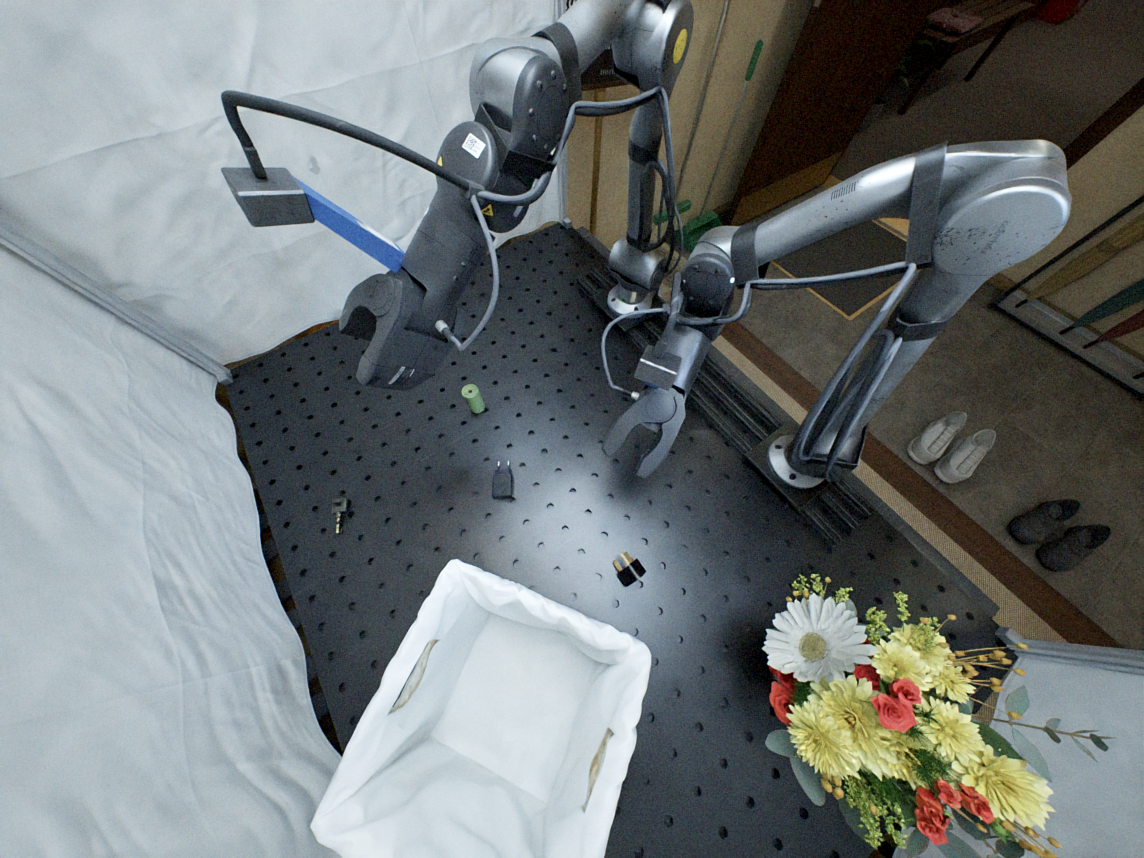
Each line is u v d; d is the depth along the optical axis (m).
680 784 0.479
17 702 0.267
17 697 0.268
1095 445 1.560
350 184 0.665
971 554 1.363
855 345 0.326
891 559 0.602
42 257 0.494
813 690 0.394
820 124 1.869
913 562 0.607
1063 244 1.715
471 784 0.414
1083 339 1.779
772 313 1.895
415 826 0.339
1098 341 1.703
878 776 0.336
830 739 0.353
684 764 0.488
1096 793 0.381
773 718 0.510
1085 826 0.364
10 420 0.370
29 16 0.386
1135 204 1.471
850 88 1.782
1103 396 1.668
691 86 1.446
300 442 0.699
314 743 0.480
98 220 0.517
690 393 0.722
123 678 0.331
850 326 1.855
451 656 0.482
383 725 0.354
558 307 0.851
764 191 2.055
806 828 0.460
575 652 0.528
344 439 0.702
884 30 1.606
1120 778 0.378
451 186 0.306
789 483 0.625
